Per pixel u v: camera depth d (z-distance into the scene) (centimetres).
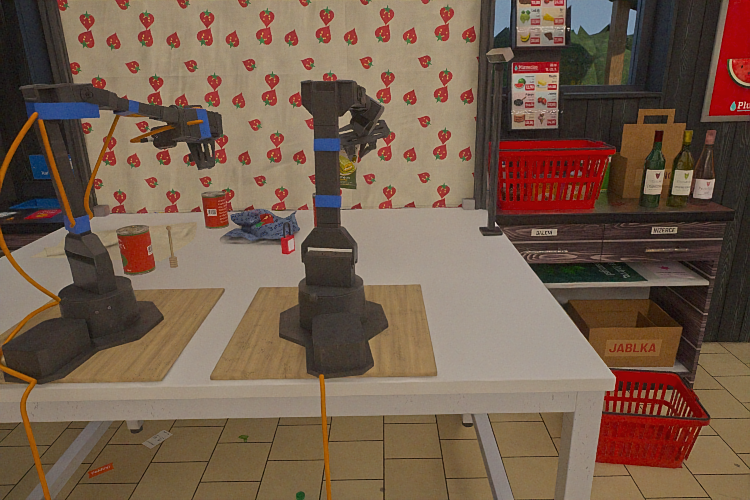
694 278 217.6
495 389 83.8
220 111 179.0
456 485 183.1
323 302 93.2
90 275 95.1
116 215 186.8
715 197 249.0
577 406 86.1
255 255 142.6
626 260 210.8
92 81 175.3
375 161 183.6
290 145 182.5
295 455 199.0
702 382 240.1
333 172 92.1
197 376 85.7
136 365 87.4
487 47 168.7
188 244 153.1
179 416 86.2
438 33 170.5
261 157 183.0
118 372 85.5
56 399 83.9
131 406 85.6
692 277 218.5
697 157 242.8
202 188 186.7
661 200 217.8
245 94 176.4
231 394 83.8
